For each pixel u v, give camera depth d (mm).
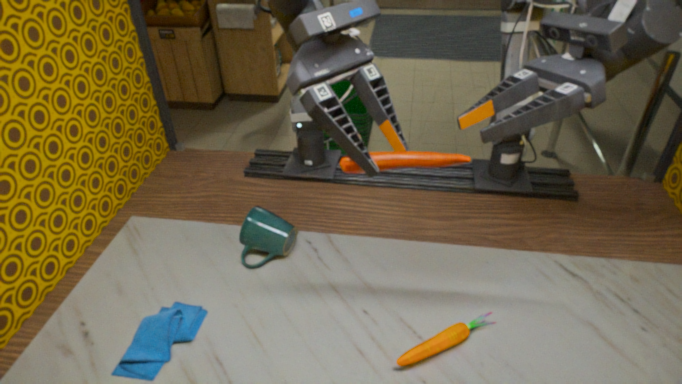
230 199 1124
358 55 637
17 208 814
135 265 955
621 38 585
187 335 794
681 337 785
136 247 997
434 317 831
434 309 845
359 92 657
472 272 914
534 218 1039
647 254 941
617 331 798
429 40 4574
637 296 857
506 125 614
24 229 832
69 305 876
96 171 1012
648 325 806
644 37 597
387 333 807
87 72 961
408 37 4658
